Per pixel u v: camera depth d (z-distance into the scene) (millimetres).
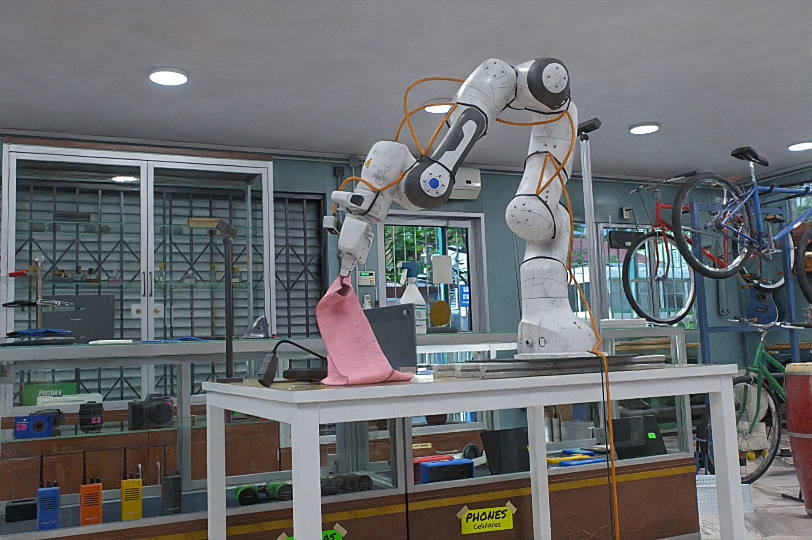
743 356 8417
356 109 5467
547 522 2602
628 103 5578
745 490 3986
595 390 1748
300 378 1692
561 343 1731
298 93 5083
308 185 6532
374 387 1508
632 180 8040
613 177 7926
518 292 7173
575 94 5328
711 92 5402
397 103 5370
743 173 8134
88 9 3752
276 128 5850
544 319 1788
